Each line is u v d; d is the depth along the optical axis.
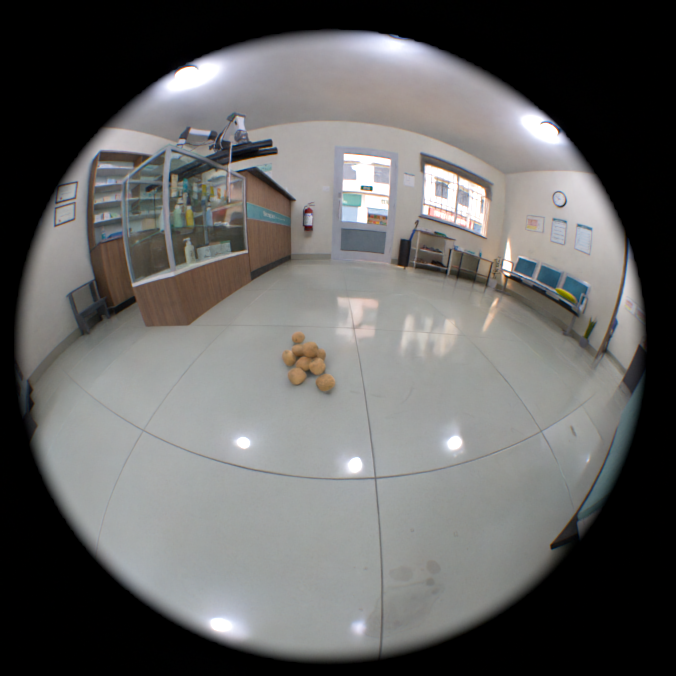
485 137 0.790
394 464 0.306
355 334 0.740
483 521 0.159
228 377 0.500
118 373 0.435
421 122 1.123
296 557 0.156
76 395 0.252
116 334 0.715
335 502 0.246
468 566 0.091
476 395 0.447
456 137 1.162
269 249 1.878
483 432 0.337
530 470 0.203
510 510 0.150
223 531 0.171
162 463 0.242
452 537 0.156
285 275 1.722
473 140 1.022
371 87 0.599
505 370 0.542
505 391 0.446
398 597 0.080
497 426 0.342
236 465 0.289
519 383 0.470
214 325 0.791
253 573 0.117
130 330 0.758
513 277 1.990
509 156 0.856
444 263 2.856
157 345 0.625
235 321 0.824
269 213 1.667
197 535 0.147
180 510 0.175
